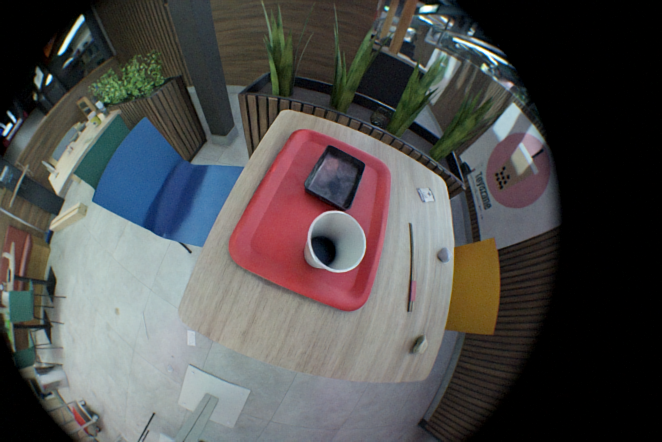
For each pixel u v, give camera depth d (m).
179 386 0.732
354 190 0.344
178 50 1.128
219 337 0.269
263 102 0.570
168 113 0.834
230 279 0.307
